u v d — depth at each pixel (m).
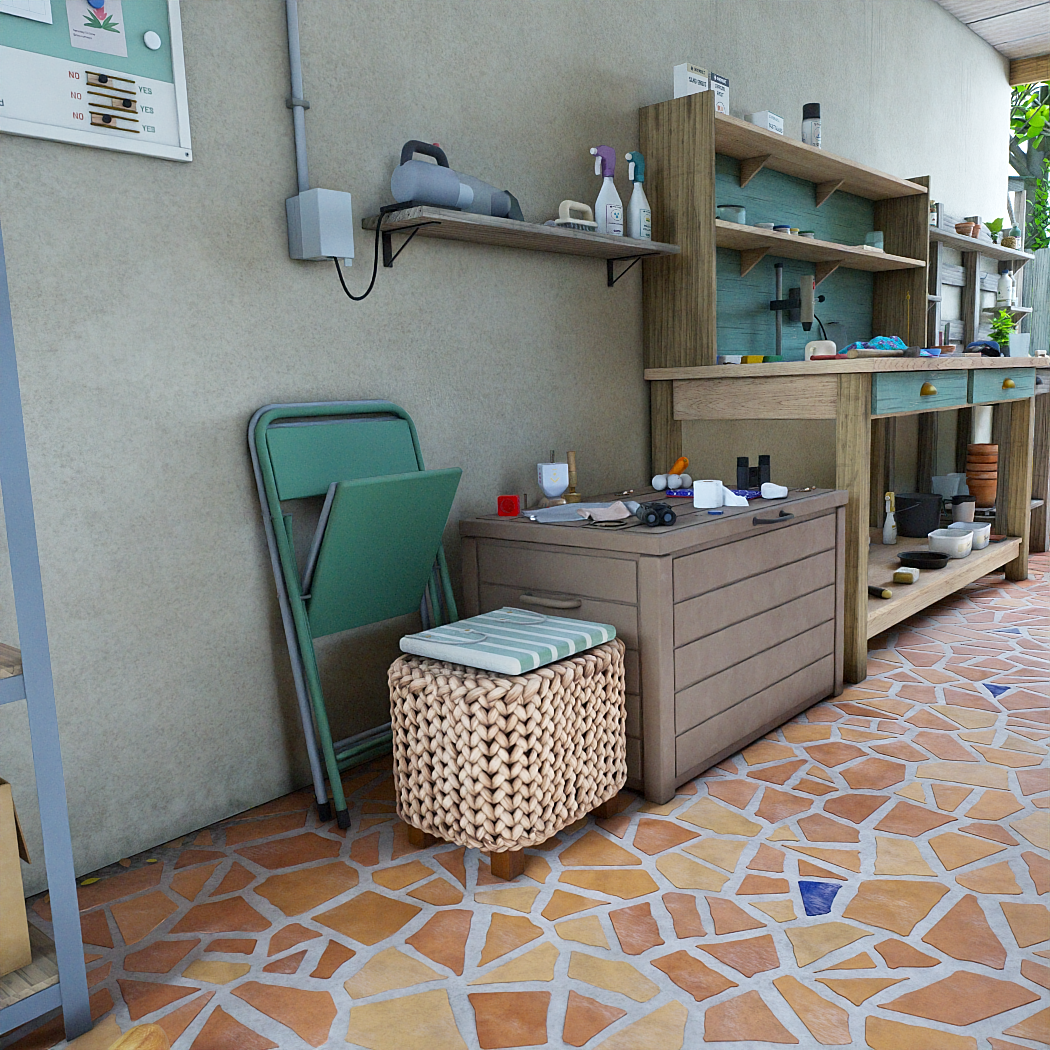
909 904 1.582
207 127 1.862
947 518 4.285
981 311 5.473
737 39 3.295
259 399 1.991
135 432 1.797
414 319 2.292
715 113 2.773
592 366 2.820
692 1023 1.311
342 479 2.071
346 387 2.156
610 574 1.993
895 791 2.014
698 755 2.082
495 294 2.493
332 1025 1.334
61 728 1.733
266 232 1.975
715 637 2.101
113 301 1.749
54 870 1.287
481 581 2.250
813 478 3.986
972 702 2.532
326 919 1.602
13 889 1.306
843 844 1.795
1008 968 1.405
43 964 1.327
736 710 2.196
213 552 1.936
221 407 1.927
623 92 2.838
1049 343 7.749
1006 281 5.353
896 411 2.755
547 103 2.591
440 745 1.706
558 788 1.728
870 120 4.158
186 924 1.603
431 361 2.342
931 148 4.717
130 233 1.763
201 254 1.871
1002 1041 1.251
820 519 2.460
